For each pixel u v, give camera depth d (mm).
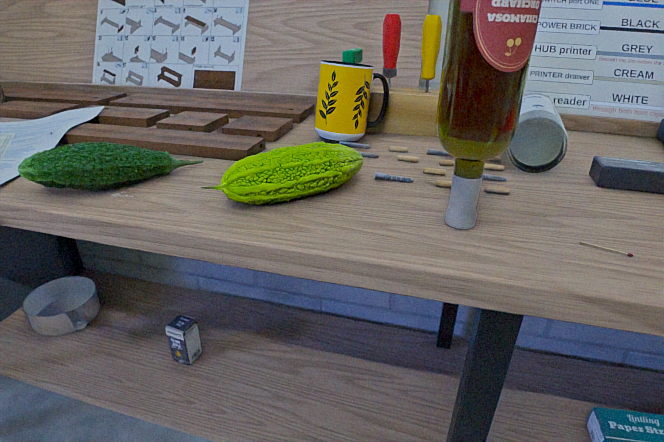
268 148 674
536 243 415
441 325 1163
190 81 992
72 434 1147
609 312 346
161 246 447
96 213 464
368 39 886
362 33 888
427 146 692
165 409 1002
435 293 383
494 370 441
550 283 355
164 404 1014
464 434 495
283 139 719
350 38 895
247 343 1206
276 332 1248
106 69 1046
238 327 1265
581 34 787
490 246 409
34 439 1127
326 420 983
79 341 1198
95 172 491
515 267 376
